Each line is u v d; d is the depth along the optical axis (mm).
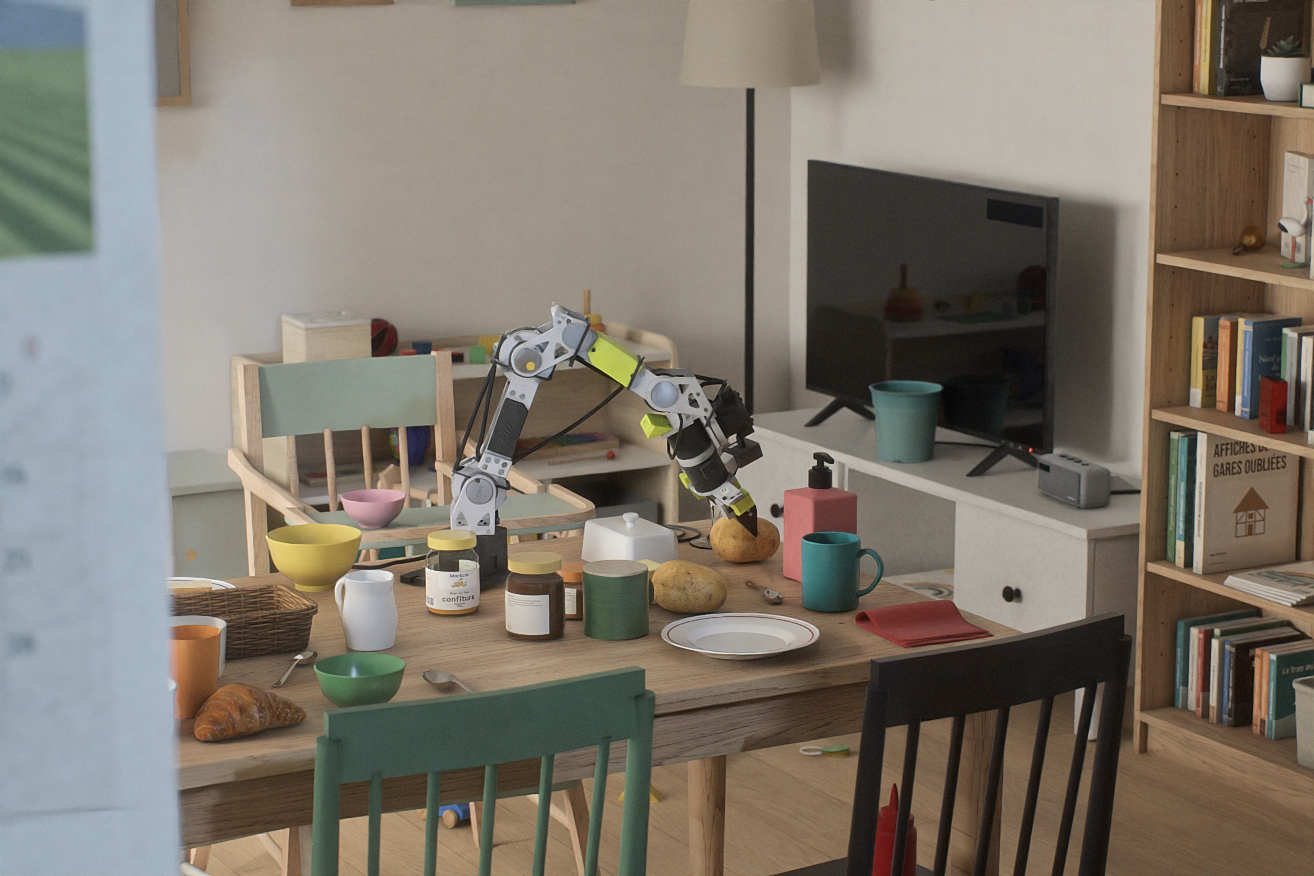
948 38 6761
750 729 3709
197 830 3359
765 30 6856
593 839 3234
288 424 4933
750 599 4045
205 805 3359
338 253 6852
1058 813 5503
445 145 6940
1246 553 5740
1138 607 5828
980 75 6664
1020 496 6097
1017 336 6248
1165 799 5585
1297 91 5426
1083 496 5951
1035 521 5935
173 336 6687
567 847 5315
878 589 4101
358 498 4498
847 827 5424
